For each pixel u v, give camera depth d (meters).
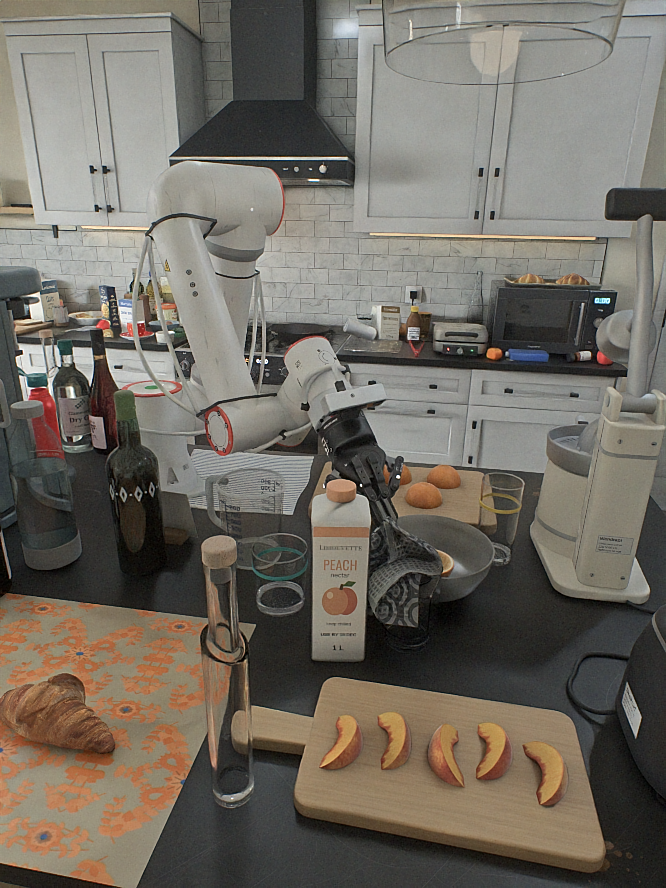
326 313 3.089
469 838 0.524
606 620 0.842
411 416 2.590
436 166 2.453
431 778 0.577
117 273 3.206
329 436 0.824
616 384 2.388
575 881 0.507
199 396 1.173
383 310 2.746
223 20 2.690
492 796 0.560
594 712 0.670
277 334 2.587
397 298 3.000
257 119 2.487
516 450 2.564
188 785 0.585
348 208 2.886
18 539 1.023
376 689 0.685
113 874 0.503
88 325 3.076
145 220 2.734
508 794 0.562
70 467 1.258
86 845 0.526
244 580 0.919
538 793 0.563
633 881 0.508
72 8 2.786
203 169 0.927
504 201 2.457
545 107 2.314
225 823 0.549
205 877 0.504
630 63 2.219
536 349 2.558
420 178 2.480
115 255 3.172
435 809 0.547
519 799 0.558
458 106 2.363
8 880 0.521
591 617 0.848
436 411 2.556
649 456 0.795
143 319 2.863
